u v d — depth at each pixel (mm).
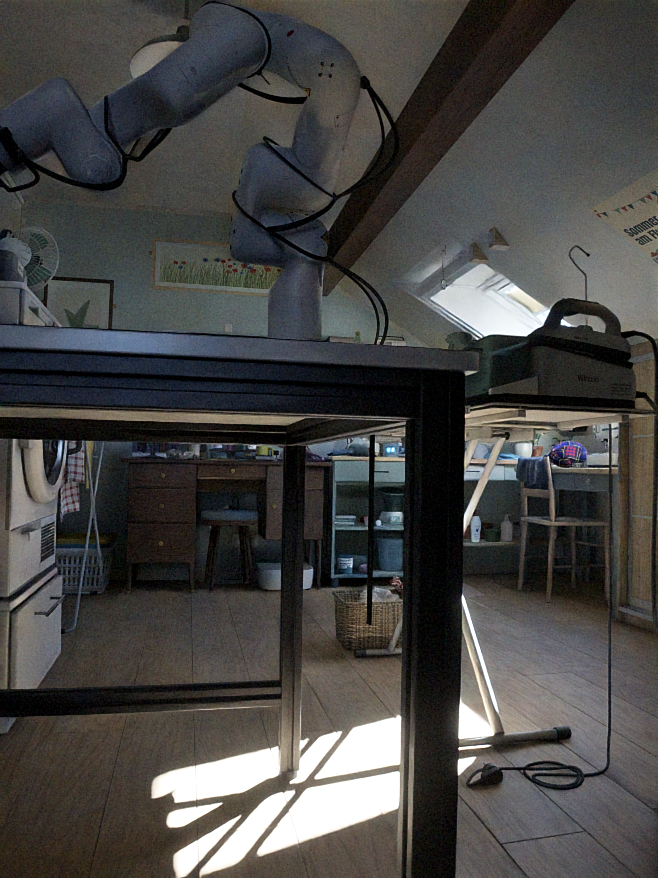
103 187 854
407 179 2515
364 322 4350
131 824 1243
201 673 2205
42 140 813
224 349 566
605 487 3250
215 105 2896
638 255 2401
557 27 1705
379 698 1998
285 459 1482
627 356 1452
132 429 1415
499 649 2567
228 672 2224
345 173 2987
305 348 582
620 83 1761
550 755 1591
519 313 3922
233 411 579
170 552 3573
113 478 3963
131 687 1416
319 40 863
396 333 4397
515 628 2915
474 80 1841
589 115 1926
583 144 2048
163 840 1192
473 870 1115
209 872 1097
